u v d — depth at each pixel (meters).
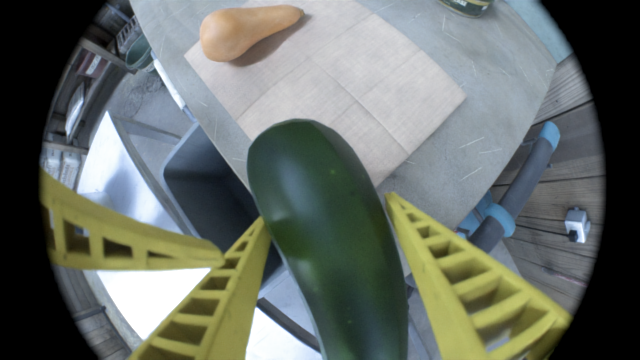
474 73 0.221
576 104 0.215
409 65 0.225
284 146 0.078
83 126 1.351
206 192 0.405
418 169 0.224
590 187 0.258
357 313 0.074
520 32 0.213
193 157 0.356
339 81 0.231
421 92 0.223
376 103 0.226
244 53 0.242
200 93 0.250
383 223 0.084
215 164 0.432
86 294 1.153
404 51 0.226
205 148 0.365
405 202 0.085
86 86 1.030
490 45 0.219
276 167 0.078
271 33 0.223
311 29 0.236
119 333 1.234
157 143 1.217
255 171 0.082
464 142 0.221
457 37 0.224
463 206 0.218
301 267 0.079
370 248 0.077
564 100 0.251
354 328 0.074
